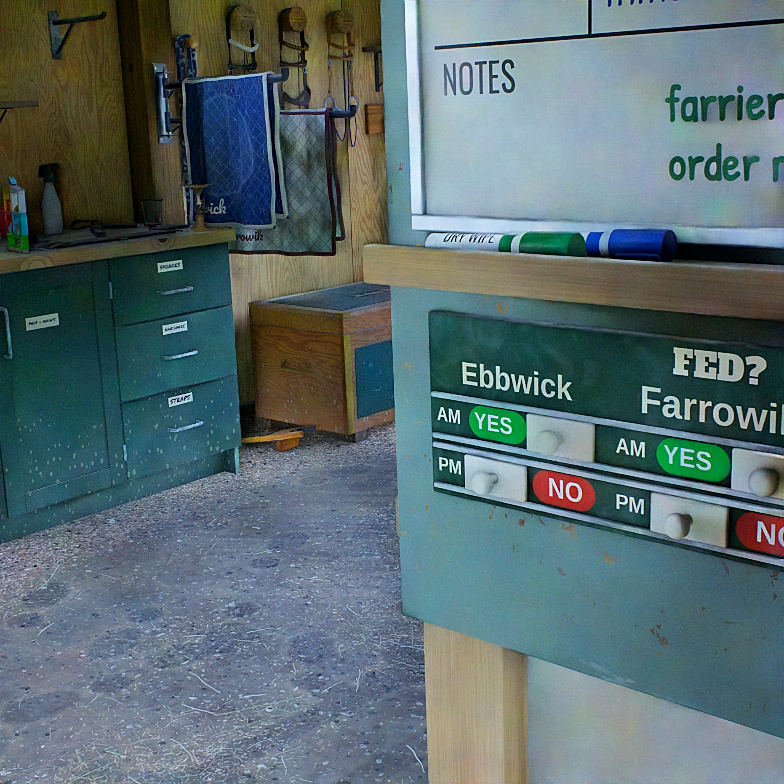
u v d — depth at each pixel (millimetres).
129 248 3661
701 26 749
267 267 4949
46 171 3952
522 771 1064
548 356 875
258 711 2518
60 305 3527
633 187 802
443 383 947
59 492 3597
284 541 3509
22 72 3997
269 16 4790
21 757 2370
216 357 4007
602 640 908
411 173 922
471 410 934
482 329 911
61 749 2395
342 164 5211
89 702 2584
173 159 4364
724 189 760
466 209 899
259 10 4747
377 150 5371
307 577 3233
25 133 4033
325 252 4218
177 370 3887
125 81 4296
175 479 4045
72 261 3512
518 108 851
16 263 3374
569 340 860
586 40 804
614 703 1032
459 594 997
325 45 5046
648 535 843
